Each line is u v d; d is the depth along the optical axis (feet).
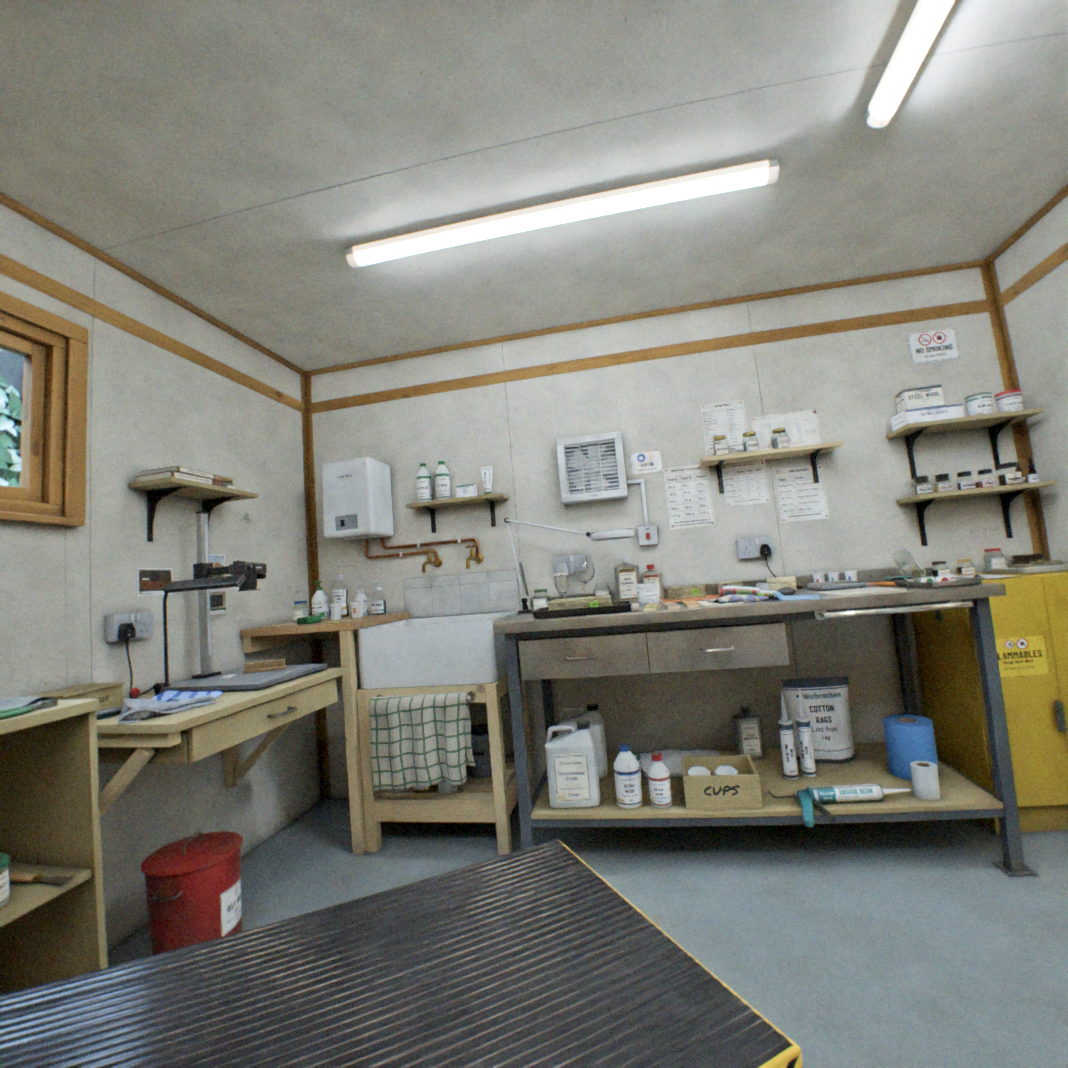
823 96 4.694
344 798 8.965
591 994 1.666
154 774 5.980
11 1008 1.721
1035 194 6.219
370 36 3.854
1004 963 4.047
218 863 4.943
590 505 8.583
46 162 4.605
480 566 8.849
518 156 5.166
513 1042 1.505
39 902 3.459
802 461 8.020
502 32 3.920
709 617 5.853
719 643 5.903
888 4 3.864
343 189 5.384
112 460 5.897
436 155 5.062
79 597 5.376
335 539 9.398
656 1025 1.521
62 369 5.431
